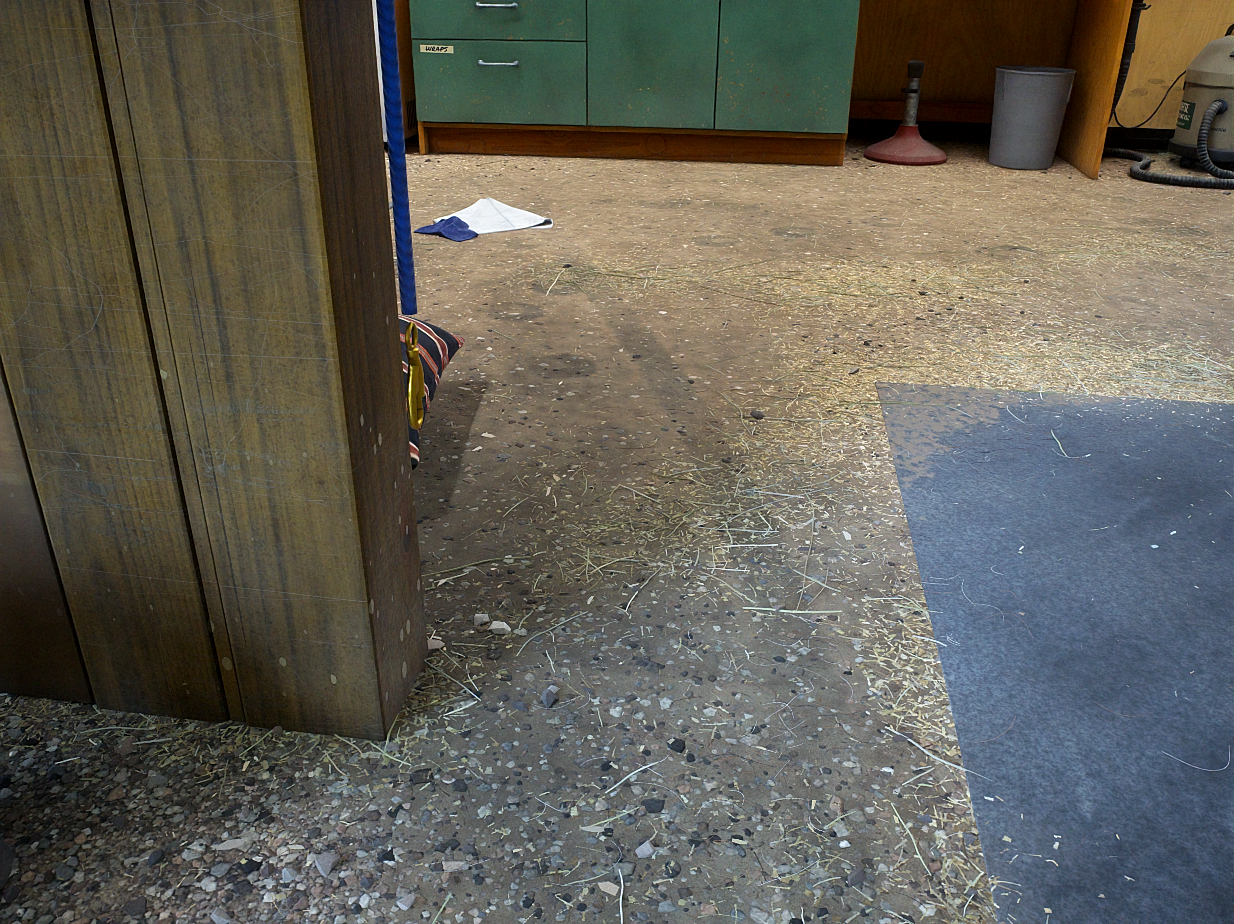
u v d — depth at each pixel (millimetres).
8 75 717
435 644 1076
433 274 2346
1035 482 1429
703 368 1824
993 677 1039
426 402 1494
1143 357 1893
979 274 2386
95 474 861
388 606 931
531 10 3468
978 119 3931
